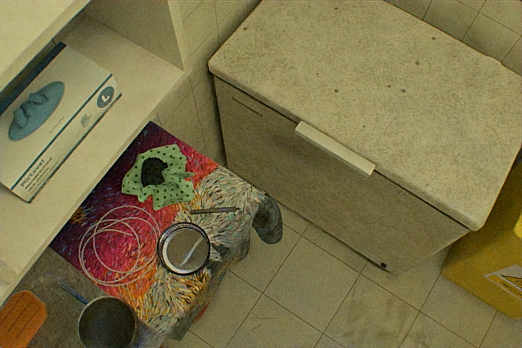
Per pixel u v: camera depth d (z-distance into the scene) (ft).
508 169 4.077
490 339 6.161
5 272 2.108
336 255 6.614
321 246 6.662
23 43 1.511
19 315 3.394
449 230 4.322
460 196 3.979
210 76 4.941
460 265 5.794
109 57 2.669
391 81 4.395
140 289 3.538
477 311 6.304
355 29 4.616
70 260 3.615
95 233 3.685
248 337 6.213
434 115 4.265
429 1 4.802
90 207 3.774
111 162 2.457
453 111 4.282
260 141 5.344
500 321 6.247
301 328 6.254
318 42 4.555
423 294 6.402
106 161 2.431
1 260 2.214
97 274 3.577
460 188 4.005
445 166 4.081
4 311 3.403
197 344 6.177
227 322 6.285
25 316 3.392
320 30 4.609
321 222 6.390
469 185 4.015
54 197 2.359
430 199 4.045
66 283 3.552
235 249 3.893
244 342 6.189
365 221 5.413
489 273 5.431
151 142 3.983
